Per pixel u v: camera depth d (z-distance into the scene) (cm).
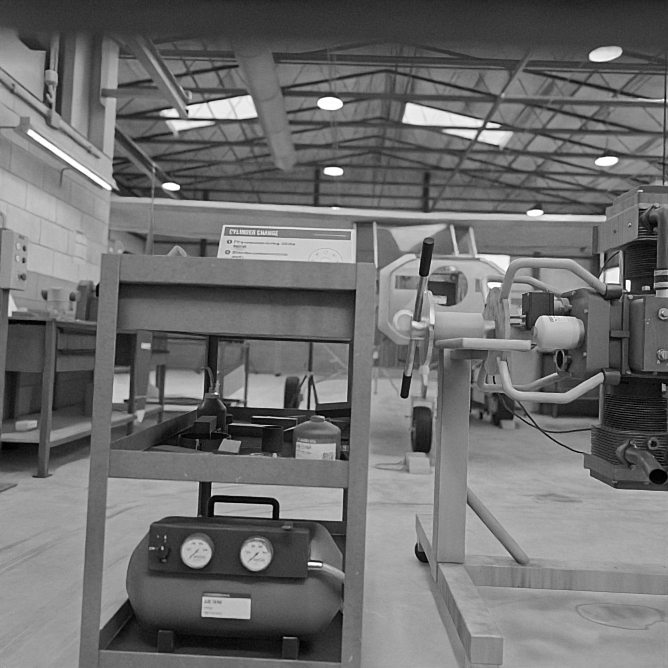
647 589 155.2
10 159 366.6
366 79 1167.6
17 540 204.3
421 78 1141.8
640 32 11.7
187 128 1264.7
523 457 419.9
